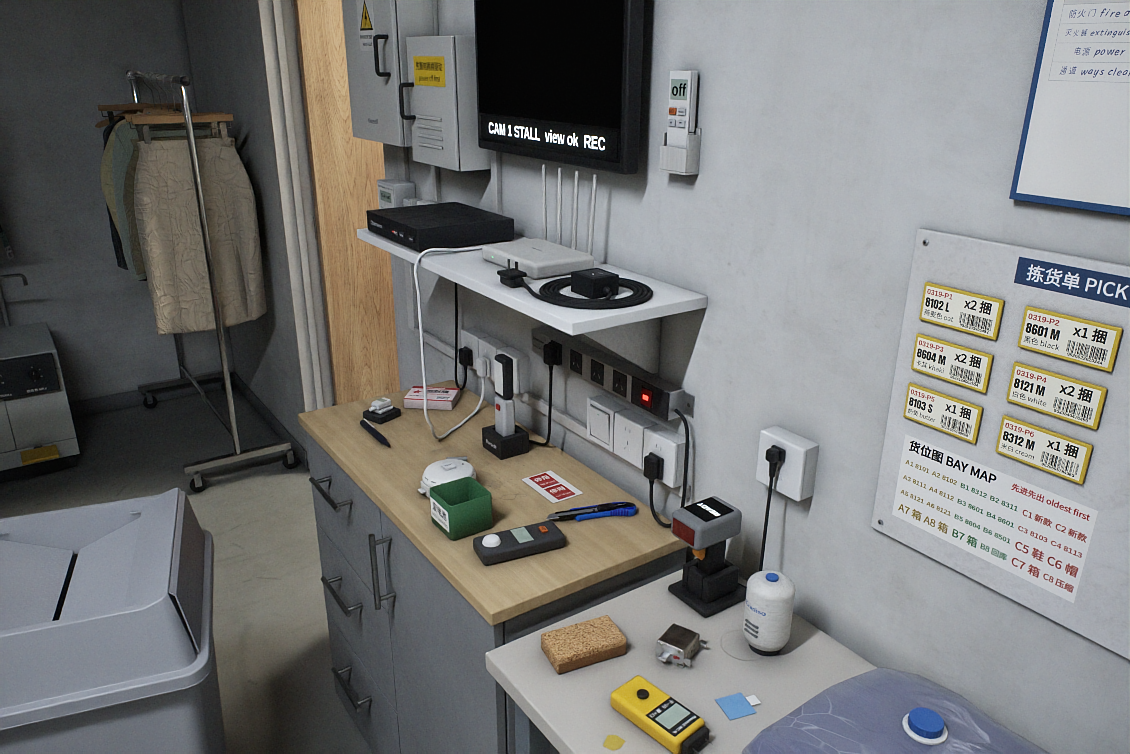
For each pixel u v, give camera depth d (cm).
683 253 139.9
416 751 177.4
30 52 363.7
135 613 140.9
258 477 359.5
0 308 385.7
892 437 111.8
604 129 140.6
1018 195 91.6
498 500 160.6
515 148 164.8
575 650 119.0
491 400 208.9
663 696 111.0
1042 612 99.3
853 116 108.0
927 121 99.9
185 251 323.8
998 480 100.5
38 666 136.8
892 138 104.1
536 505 158.9
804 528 129.6
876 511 116.5
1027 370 94.5
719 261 133.3
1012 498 99.5
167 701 146.3
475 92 176.8
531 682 117.0
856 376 115.8
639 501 160.6
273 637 261.2
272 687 240.7
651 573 148.4
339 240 334.9
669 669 119.7
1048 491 95.8
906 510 112.3
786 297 123.3
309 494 346.0
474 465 174.2
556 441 186.6
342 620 206.3
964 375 100.9
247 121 338.2
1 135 366.6
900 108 102.4
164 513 169.3
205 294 332.5
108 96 384.8
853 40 105.8
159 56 391.5
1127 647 92.0
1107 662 95.0
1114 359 86.9
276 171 319.2
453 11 186.2
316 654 254.0
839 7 106.5
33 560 165.2
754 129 122.0
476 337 201.1
